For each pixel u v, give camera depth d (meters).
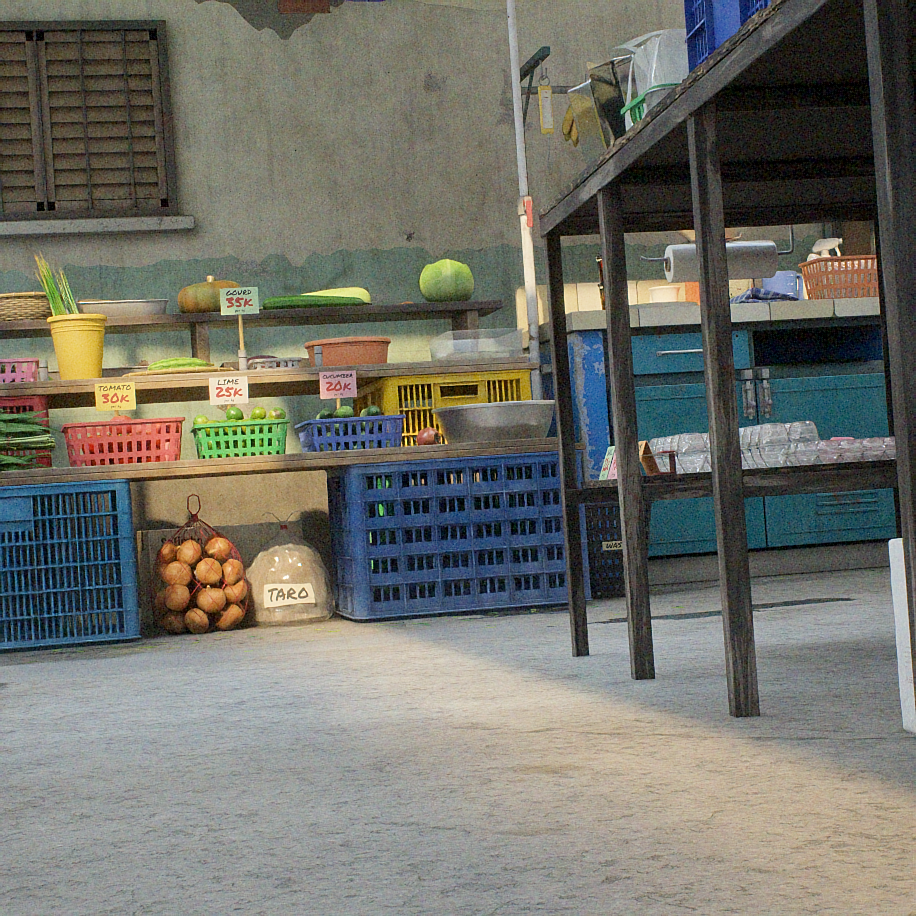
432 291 5.497
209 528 4.666
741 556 2.264
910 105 1.668
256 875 1.479
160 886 1.462
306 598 4.701
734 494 2.265
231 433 4.562
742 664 2.259
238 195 6.351
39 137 6.192
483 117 6.547
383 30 6.482
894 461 2.848
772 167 2.835
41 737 2.563
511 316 6.540
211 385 4.865
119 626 4.825
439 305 5.428
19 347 6.175
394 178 6.470
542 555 4.662
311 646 3.882
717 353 2.268
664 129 2.396
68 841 1.702
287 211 6.385
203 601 4.584
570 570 3.226
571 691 2.678
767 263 3.342
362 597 4.567
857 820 1.539
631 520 2.783
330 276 6.407
